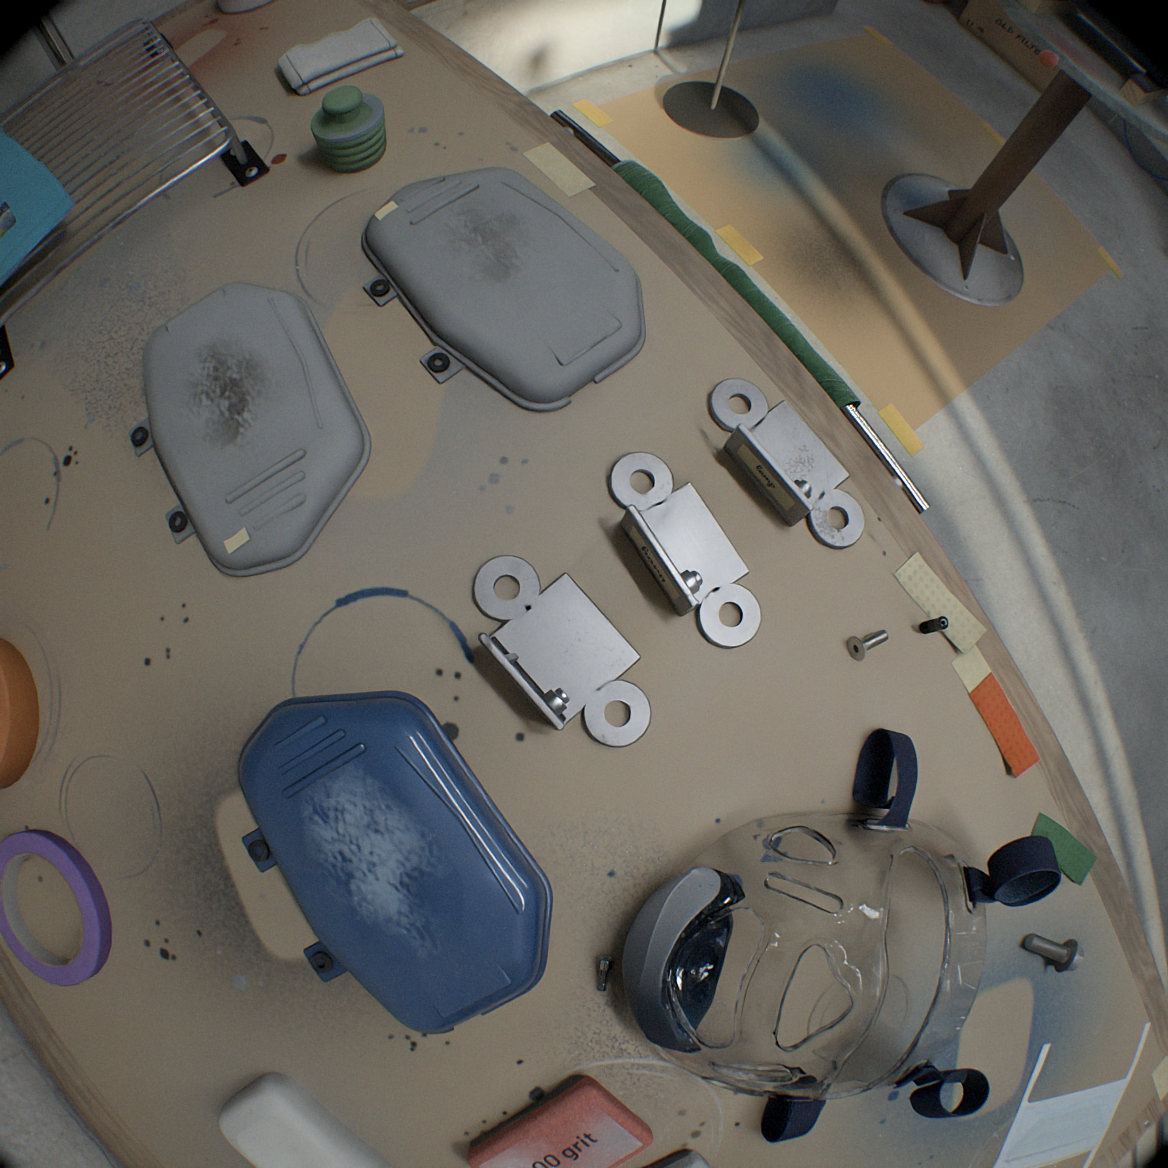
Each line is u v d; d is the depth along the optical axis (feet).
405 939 1.140
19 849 1.130
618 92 5.064
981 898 1.090
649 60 5.173
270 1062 1.152
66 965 1.096
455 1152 1.141
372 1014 1.188
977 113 5.413
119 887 1.192
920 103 5.340
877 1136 1.175
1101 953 1.259
